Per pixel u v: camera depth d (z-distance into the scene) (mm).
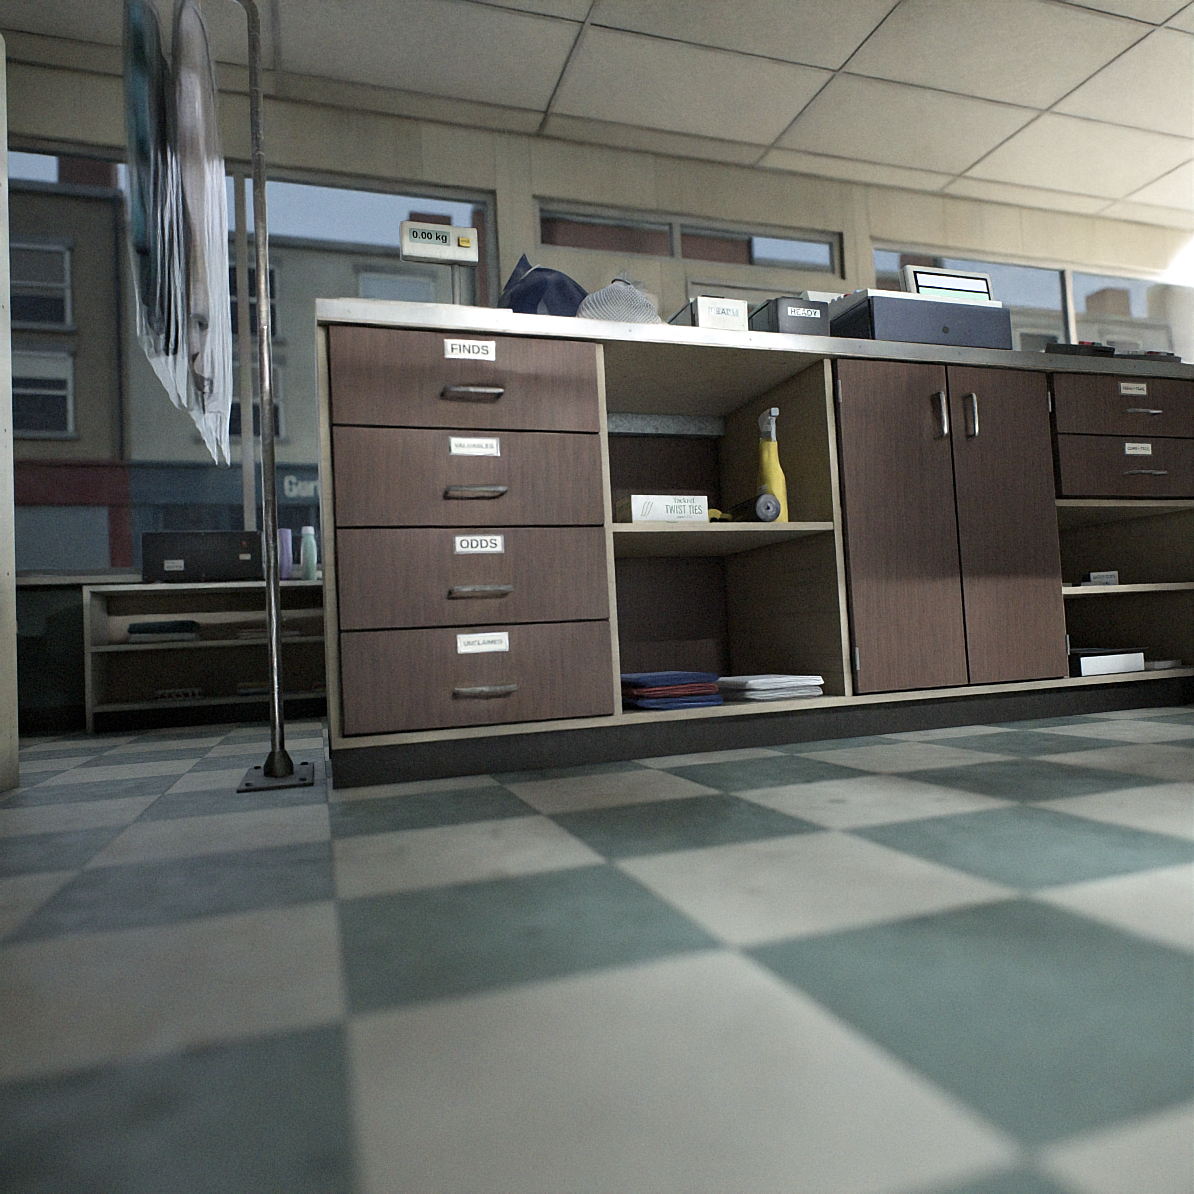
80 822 1403
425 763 1661
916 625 1973
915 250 5016
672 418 2389
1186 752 1531
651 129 4254
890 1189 389
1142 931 686
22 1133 473
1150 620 2500
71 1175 432
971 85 4038
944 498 2021
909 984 608
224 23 3397
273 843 1172
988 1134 426
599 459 1751
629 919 780
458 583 1643
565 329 1729
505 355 1701
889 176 4813
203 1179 423
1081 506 2192
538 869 967
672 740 1828
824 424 1967
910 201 4982
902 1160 409
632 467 2396
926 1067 494
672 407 2316
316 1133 458
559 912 810
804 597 2072
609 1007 596
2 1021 625
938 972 626
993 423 2082
